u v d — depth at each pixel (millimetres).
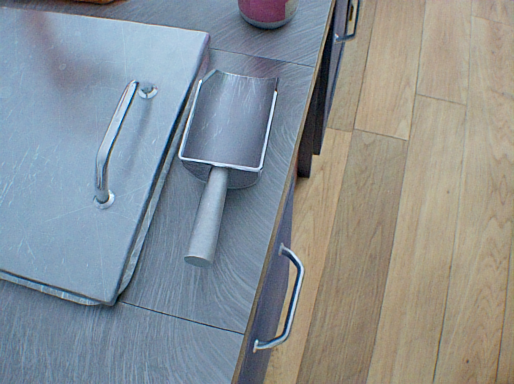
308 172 1561
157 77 583
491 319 1396
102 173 499
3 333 488
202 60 601
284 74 602
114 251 502
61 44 610
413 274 1459
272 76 601
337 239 1509
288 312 844
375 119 1667
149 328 489
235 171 514
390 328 1400
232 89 590
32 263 499
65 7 660
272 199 539
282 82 597
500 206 1534
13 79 592
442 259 1474
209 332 487
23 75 593
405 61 1759
